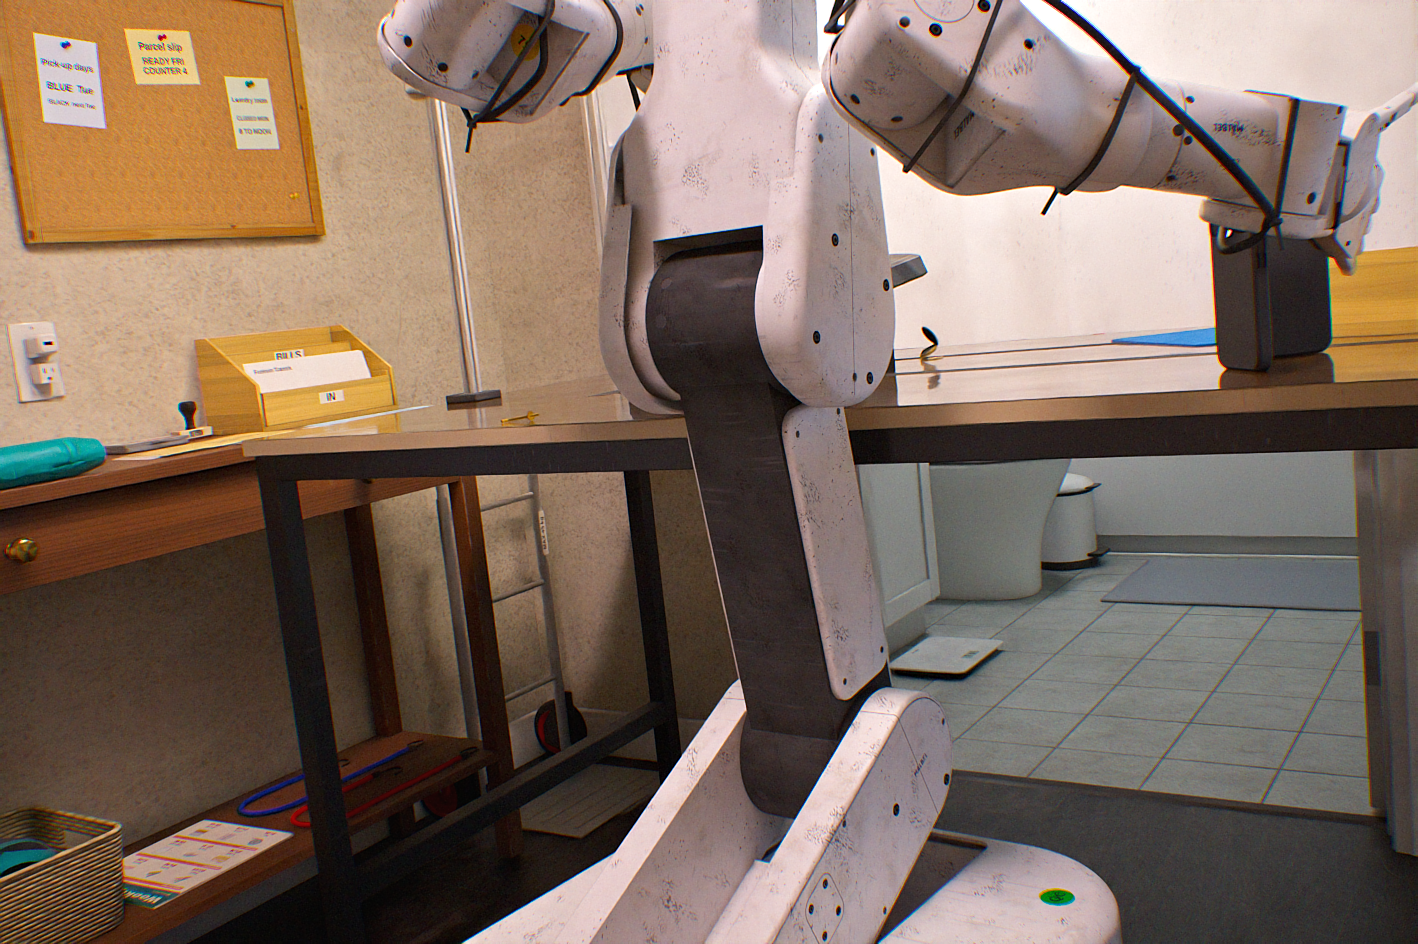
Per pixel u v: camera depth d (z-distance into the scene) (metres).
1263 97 0.936
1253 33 1.812
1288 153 0.929
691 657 2.695
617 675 2.809
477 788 2.545
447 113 2.712
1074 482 4.035
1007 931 1.140
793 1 1.136
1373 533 2.089
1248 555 3.964
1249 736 2.552
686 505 2.640
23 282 1.971
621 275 1.164
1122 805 2.299
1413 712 1.971
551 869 2.295
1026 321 2.044
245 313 2.295
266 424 2.131
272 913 2.242
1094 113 0.897
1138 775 2.422
